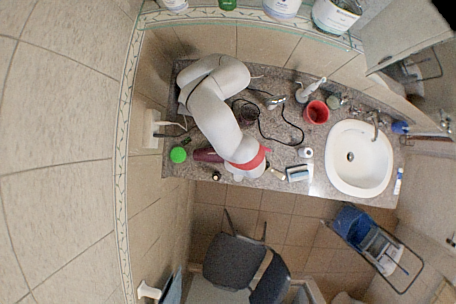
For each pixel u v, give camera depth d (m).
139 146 0.569
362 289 1.700
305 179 0.785
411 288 0.888
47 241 0.250
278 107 0.732
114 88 0.374
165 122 0.578
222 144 0.405
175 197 1.088
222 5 0.238
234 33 0.435
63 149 0.271
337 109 0.674
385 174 0.682
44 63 0.167
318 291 1.487
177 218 1.204
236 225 1.775
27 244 0.204
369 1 0.099
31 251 0.211
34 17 0.095
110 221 0.463
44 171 0.235
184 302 1.399
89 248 0.378
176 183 1.069
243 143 0.422
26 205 0.203
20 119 0.165
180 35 0.473
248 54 0.566
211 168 0.848
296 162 0.775
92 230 0.387
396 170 0.660
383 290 1.353
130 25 0.331
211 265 1.406
